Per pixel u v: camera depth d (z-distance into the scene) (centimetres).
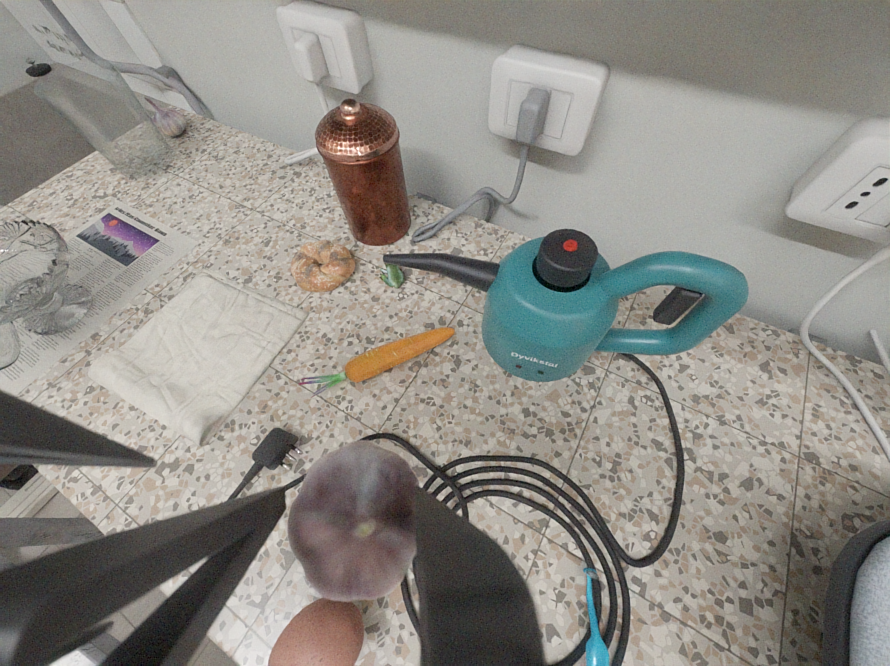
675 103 34.1
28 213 59.6
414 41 42.3
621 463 36.1
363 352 43.8
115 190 61.7
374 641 30.1
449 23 38.8
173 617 9.0
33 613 5.7
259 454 36.4
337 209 56.8
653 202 42.7
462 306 46.5
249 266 51.6
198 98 75.4
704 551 32.1
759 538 32.4
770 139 32.6
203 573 10.1
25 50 91.0
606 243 50.8
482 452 37.2
